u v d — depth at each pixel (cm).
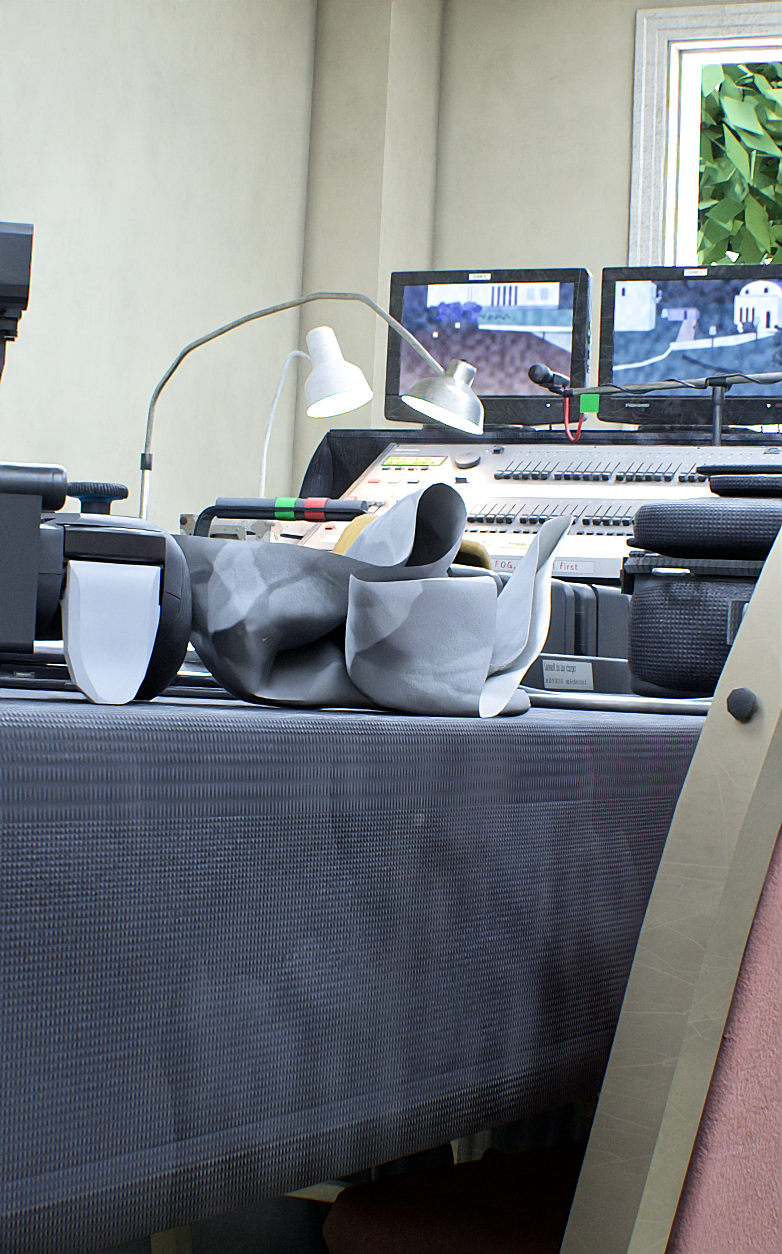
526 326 528.5
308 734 54.8
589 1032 69.3
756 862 61.8
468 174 669.3
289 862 54.0
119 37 577.2
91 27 566.9
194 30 605.7
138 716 49.2
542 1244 129.5
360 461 533.3
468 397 480.3
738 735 61.4
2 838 44.8
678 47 646.9
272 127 640.5
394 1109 58.9
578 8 656.4
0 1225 44.8
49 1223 46.3
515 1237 130.7
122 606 70.9
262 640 77.9
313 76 657.8
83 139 566.3
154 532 71.9
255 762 52.7
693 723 76.2
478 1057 63.0
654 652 148.4
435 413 493.3
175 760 50.0
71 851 46.7
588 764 68.4
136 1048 48.8
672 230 646.6
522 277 529.0
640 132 644.8
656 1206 62.6
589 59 654.4
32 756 45.7
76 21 561.5
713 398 485.9
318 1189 204.3
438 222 672.8
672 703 112.8
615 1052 62.5
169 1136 50.0
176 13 598.2
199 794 50.8
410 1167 245.7
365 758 57.1
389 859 58.2
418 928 59.6
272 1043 53.6
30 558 69.9
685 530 148.1
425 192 668.4
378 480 494.7
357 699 80.0
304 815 54.6
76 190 564.9
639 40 645.8
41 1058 45.9
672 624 147.8
